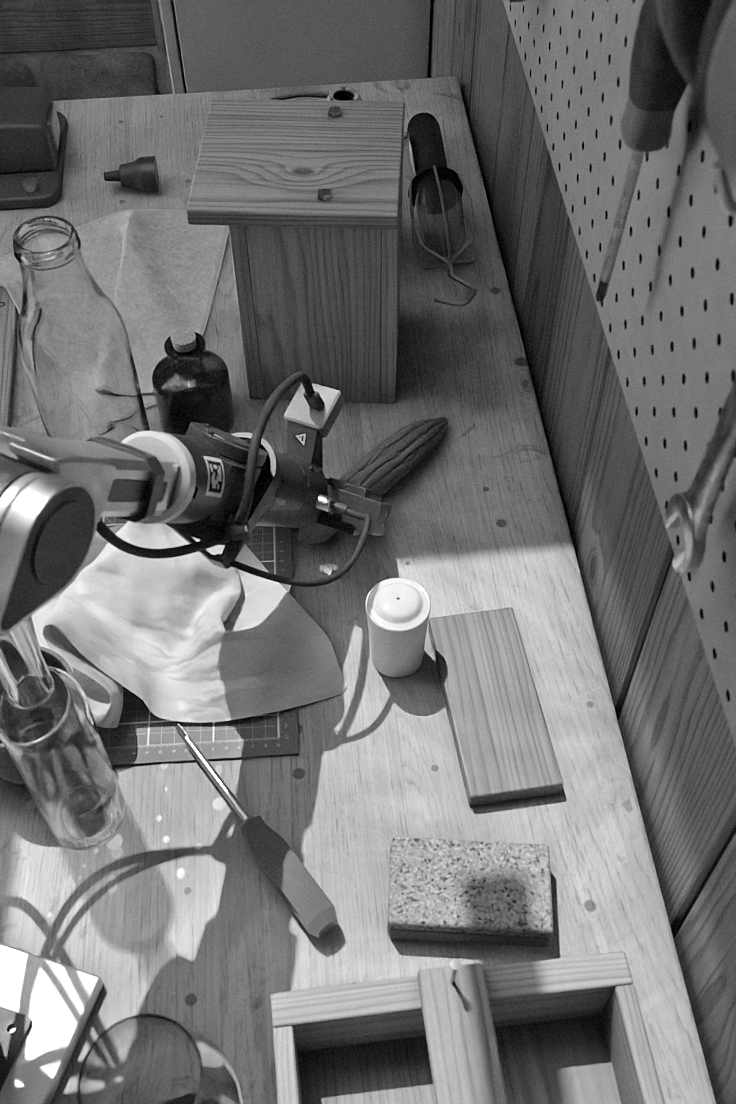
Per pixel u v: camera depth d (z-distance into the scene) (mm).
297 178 956
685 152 603
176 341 1017
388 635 876
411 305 1195
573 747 886
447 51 1553
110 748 892
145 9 2452
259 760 886
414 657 909
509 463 1061
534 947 796
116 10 2450
